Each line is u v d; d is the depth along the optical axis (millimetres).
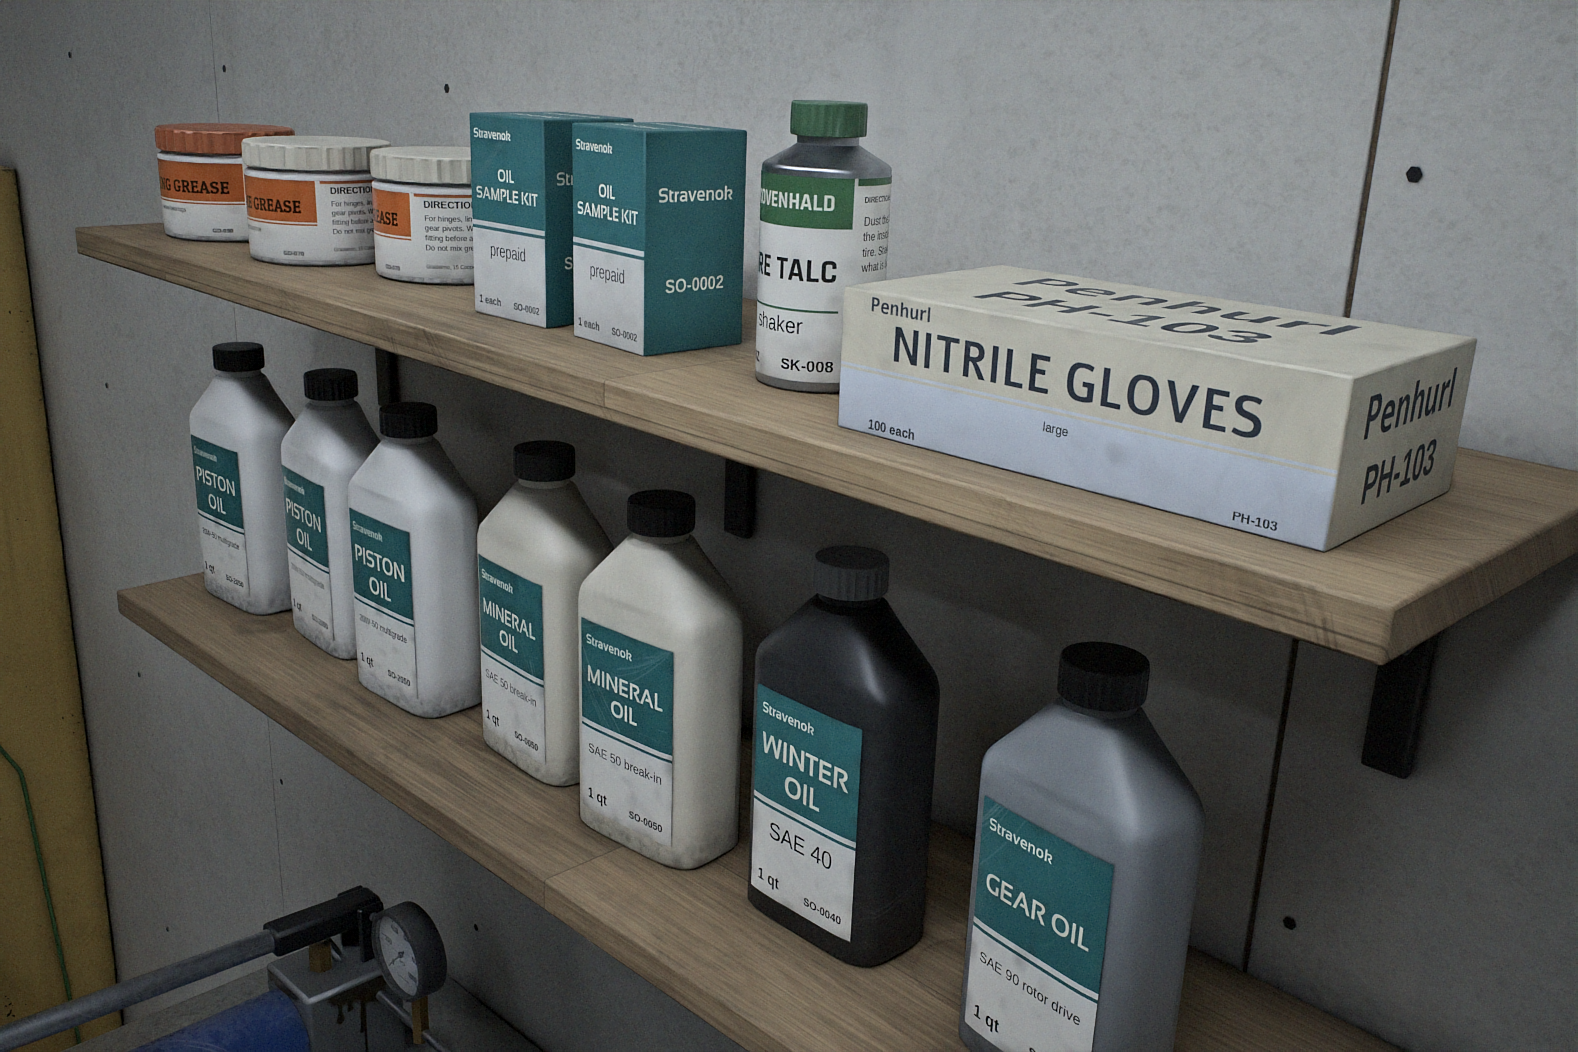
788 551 1045
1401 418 559
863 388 670
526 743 1021
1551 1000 721
